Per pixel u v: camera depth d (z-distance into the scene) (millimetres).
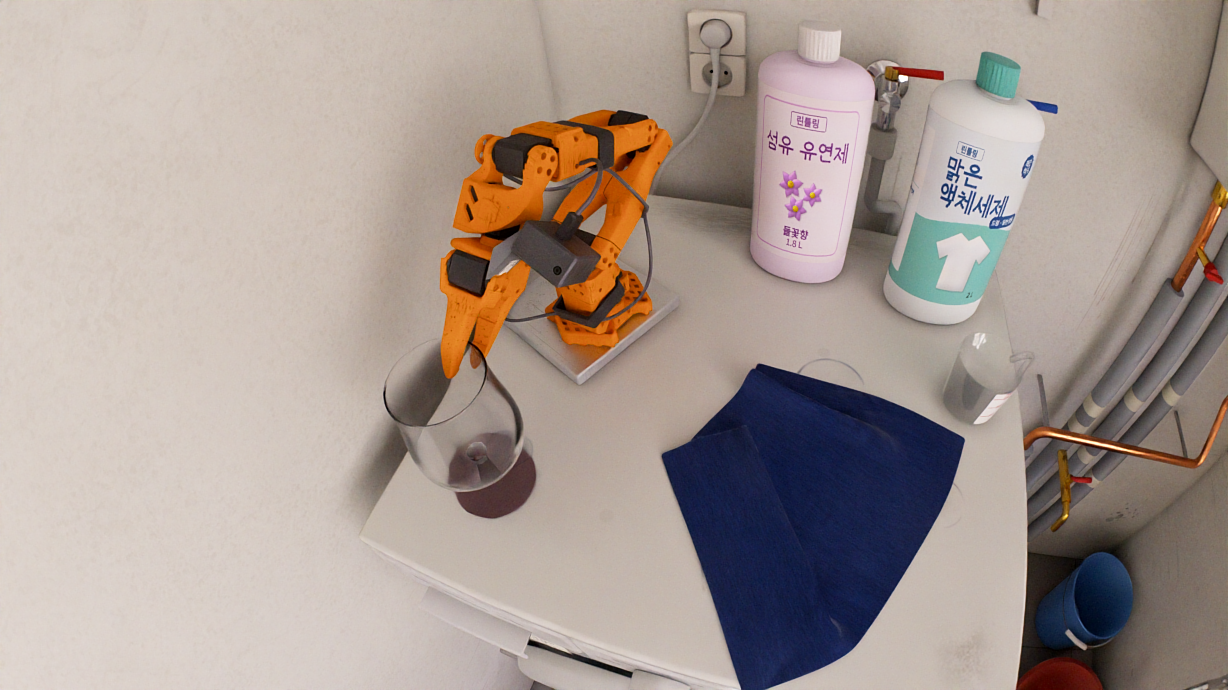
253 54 293
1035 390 787
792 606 364
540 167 346
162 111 238
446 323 366
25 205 154
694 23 572
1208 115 292
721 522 420
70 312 204
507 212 351
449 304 363
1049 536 1094
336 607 498
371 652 562
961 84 366
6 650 117
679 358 542
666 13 586
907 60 513
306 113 362
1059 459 750
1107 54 364
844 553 387
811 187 495
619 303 540
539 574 408
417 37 453
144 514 272
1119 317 598
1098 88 402
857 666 326
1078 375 716
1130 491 842
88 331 220
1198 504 673
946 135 383
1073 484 914
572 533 430
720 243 655
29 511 170
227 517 354
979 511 388
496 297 364
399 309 539
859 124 437
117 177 220
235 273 337
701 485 443
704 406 501
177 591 298
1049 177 524
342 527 501
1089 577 981
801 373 512
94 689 192
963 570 357
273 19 296
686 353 545
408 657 644
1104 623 867
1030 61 433
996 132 349
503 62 601
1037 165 522
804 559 381
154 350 277
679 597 385
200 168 283
